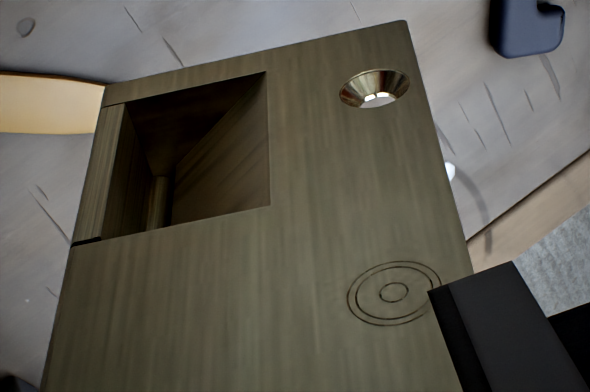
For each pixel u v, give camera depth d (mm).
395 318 97
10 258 286
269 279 105
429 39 310
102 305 108
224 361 97
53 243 289
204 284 107
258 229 112
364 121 124
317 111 128
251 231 112
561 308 1678
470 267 100
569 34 330
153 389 96
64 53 269
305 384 93
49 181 281
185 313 104
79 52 271
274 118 129
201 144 143
